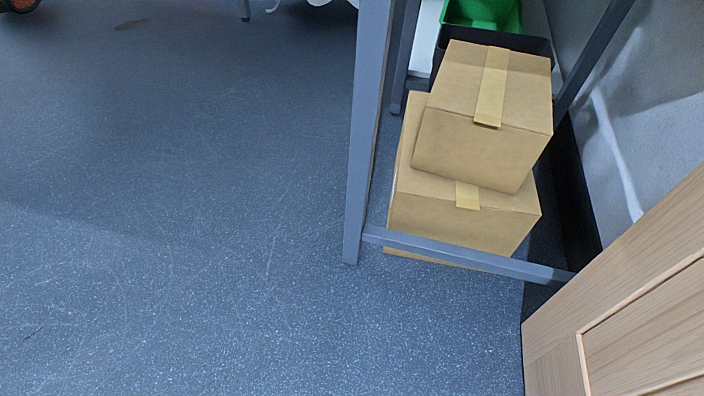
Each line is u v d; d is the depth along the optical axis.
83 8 1.838
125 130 1.221
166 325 0.793
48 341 0.762
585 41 1.209
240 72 1.489
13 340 0.761
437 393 0.724
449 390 0.728
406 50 1.132
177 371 0.733
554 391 0.619
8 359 0.736
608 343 0.521
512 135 0.653
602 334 0.539
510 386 0.738
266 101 1.360
